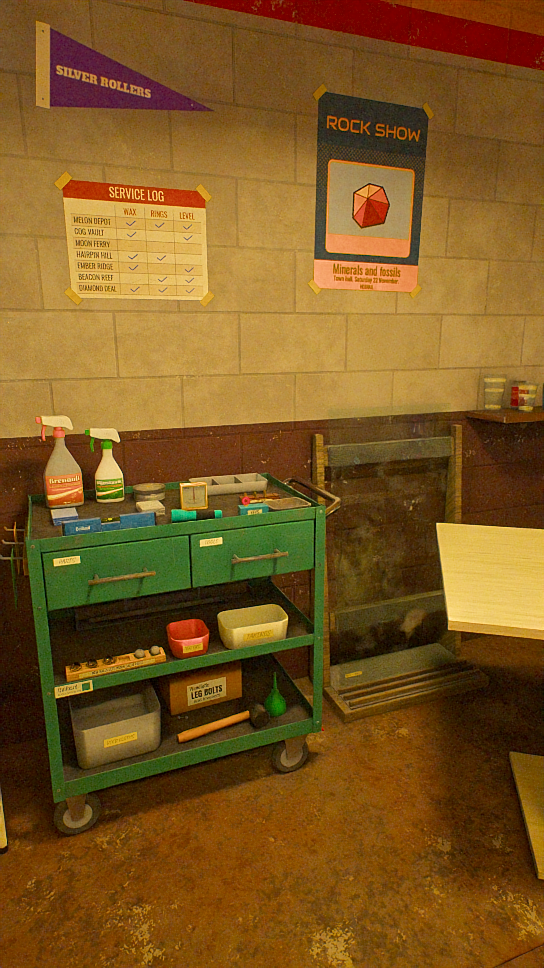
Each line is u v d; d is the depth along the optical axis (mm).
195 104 1757
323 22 1838
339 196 1979
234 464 2063
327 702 2218
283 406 2080
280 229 1934
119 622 1846
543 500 2638
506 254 2272
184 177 1792
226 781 1829
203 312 1904
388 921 1394
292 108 1861
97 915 1413
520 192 2232
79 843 1612
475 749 1966
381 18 1899
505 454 2498
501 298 2310
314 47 1844
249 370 2005
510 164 2189
